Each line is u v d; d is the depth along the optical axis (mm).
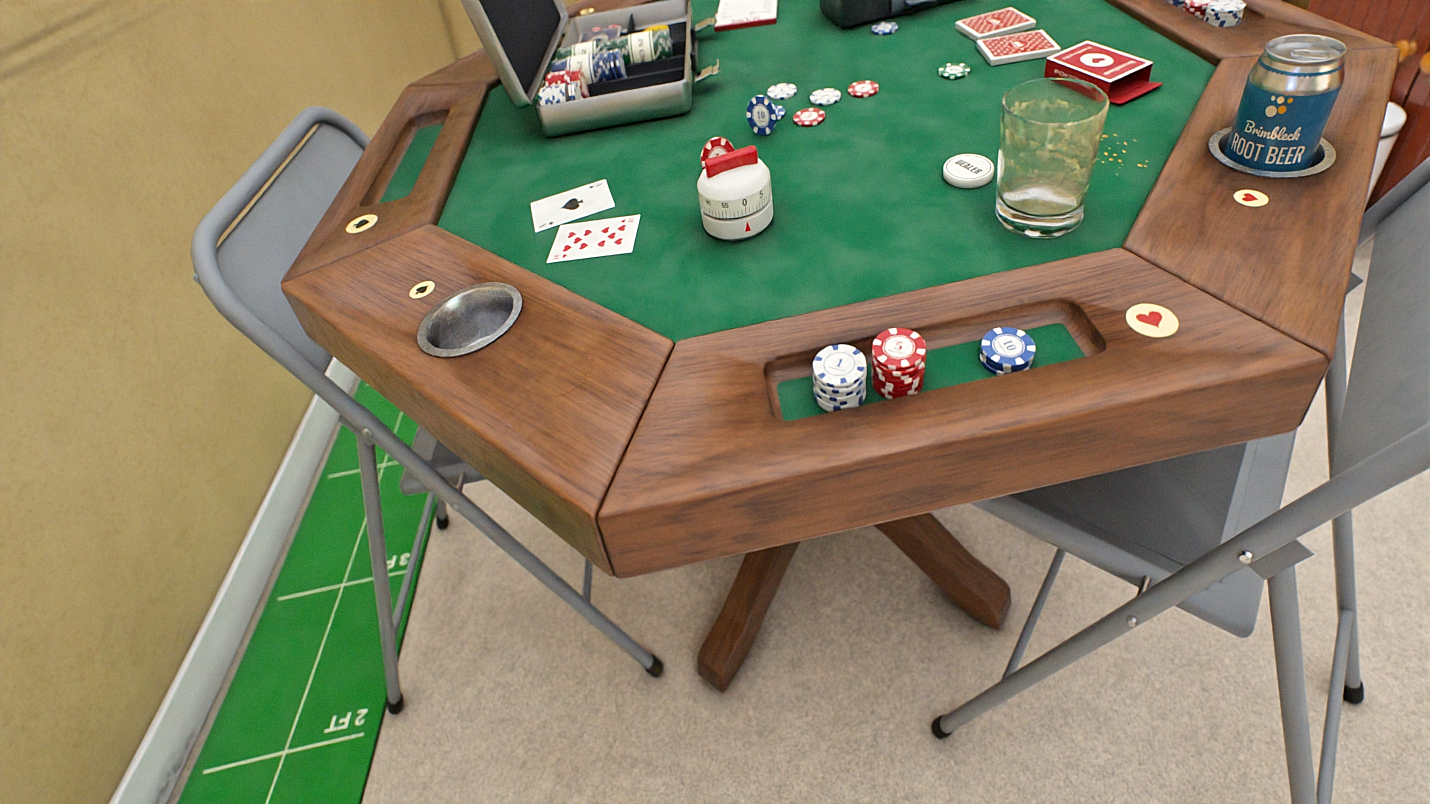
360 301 665
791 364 536
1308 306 492
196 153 1485
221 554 1389
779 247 652
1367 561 1204
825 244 645
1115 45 869
